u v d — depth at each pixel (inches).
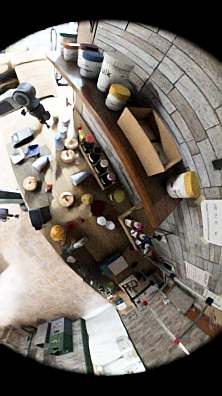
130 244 25.21
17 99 5.65
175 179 7.74
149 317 33.35
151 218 8.41
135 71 5.90
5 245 38.76
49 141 19.93
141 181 7.82
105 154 25.07
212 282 8.81
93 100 6.93
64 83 51.36
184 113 5.77
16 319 28.83
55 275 47.03
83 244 21.24
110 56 3.50
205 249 9.75
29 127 17.44
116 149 7.78
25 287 38.79
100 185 22.87
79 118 22.61
